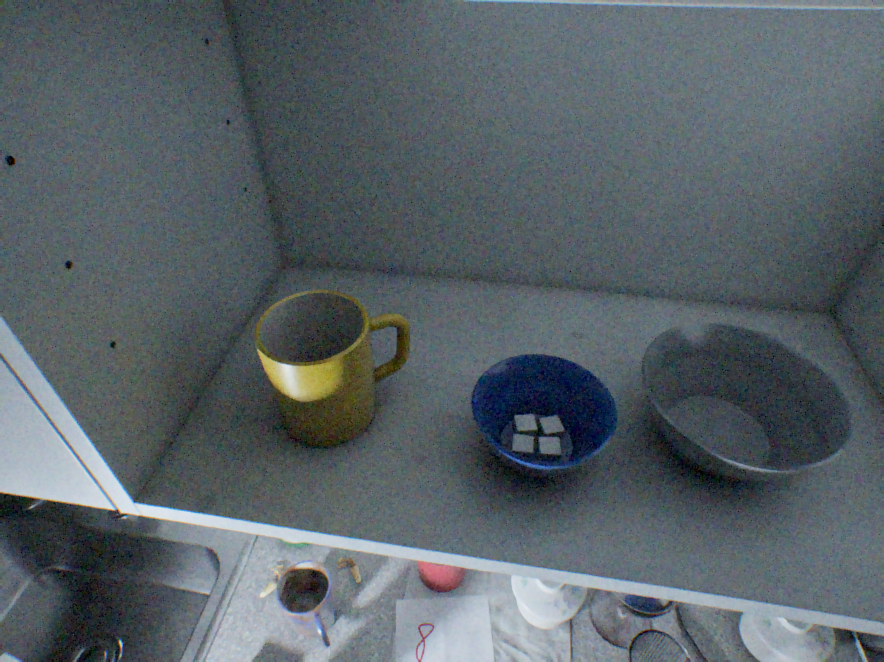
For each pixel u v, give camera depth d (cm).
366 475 41.5
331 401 39.7
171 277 41.8
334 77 47.2
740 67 41.5
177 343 43.4
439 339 52.4
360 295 57.5
